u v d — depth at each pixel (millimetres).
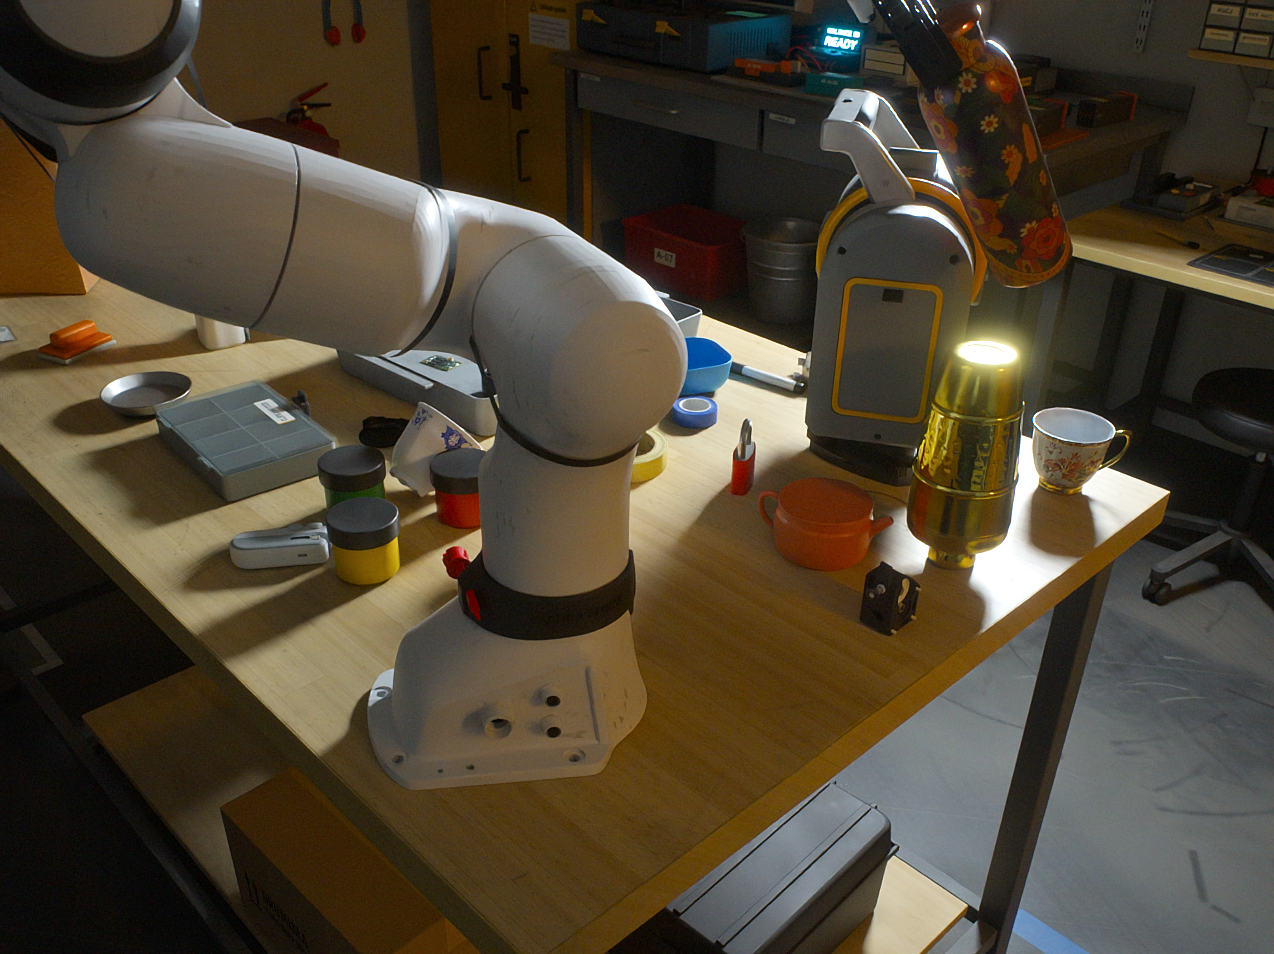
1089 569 1169
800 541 1100
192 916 1797
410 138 4387
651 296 695
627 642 895
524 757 872
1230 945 1771
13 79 544
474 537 1160
